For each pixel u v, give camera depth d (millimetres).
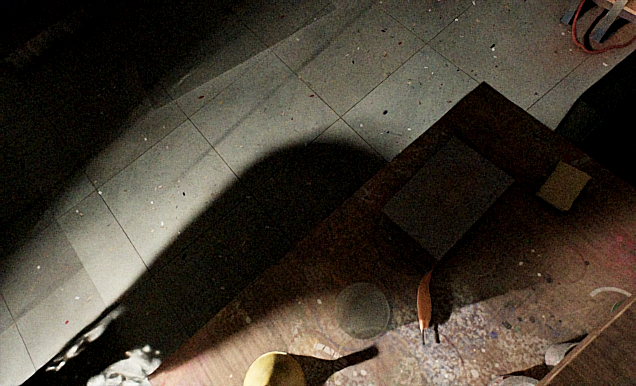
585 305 828
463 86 1990
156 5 2527
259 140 2084
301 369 871
